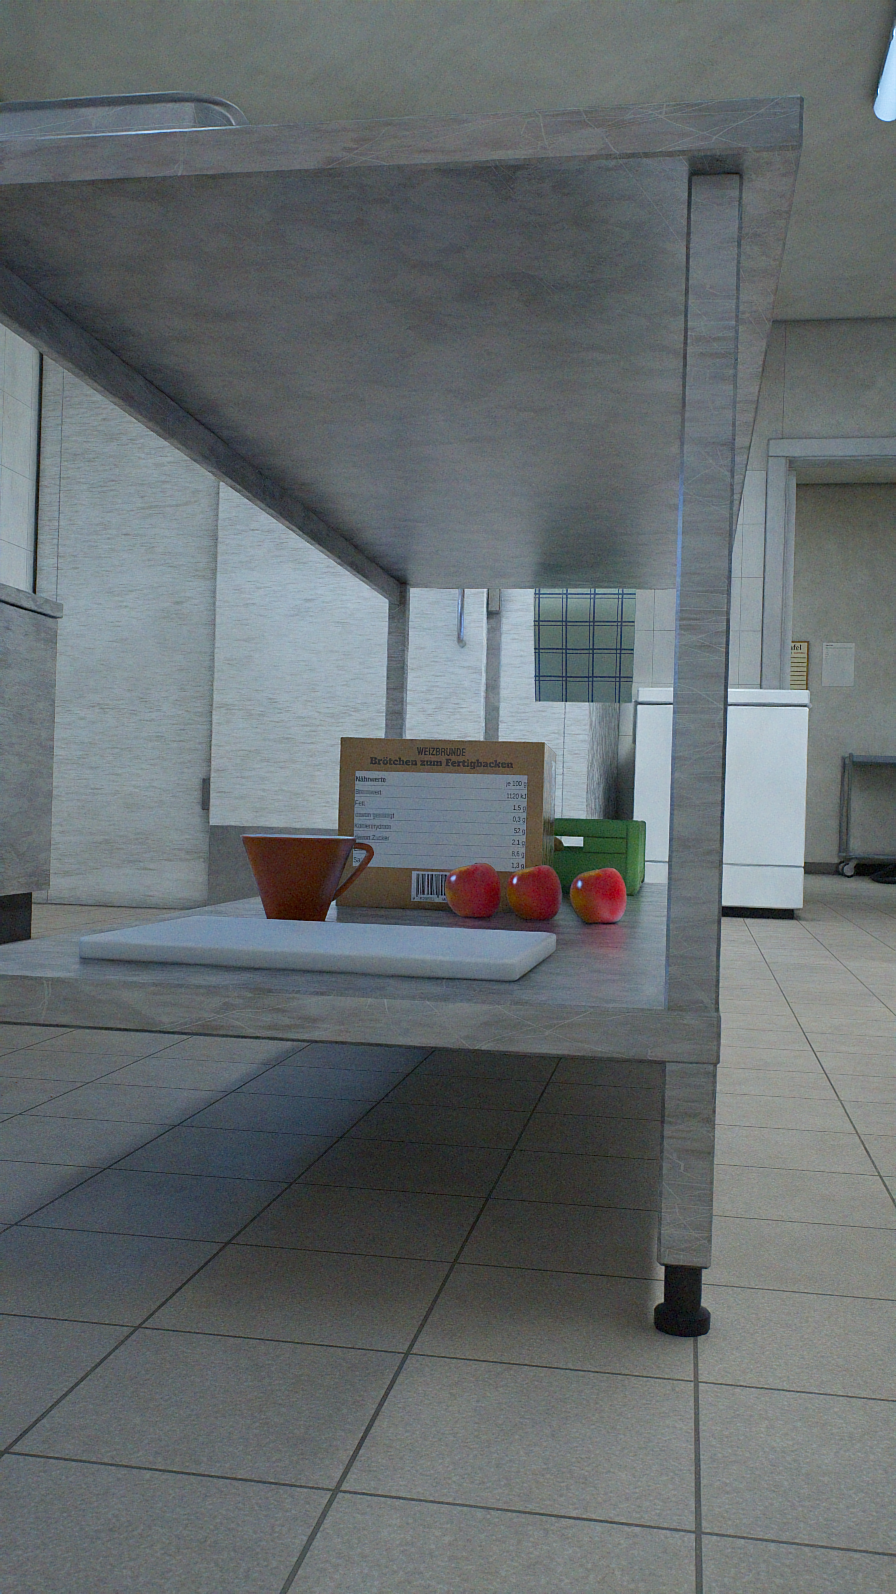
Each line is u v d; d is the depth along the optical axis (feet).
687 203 3.529
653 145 3.278
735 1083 6.527
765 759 17.102
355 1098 5.944
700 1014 3.340
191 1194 4.425
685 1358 3.211
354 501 7.115
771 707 17.104
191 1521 2.421
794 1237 4.161
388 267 4.007
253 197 3.569
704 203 3.354
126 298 4.319
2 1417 2.803
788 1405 2.971
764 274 3.977
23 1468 2.593
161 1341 3.220
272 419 5.636
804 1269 3.869
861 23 13.199
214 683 15.563
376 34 13.634
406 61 14.112
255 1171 4.723
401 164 3.381
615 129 3.293
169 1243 3.931
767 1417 2.909
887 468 29.865
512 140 3.335
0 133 3.861
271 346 4.733
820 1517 2.499
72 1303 3.444
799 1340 3.342
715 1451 2.746
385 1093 6.066
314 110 15.166
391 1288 3.618
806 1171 4.942
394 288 4.169
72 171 3.525
